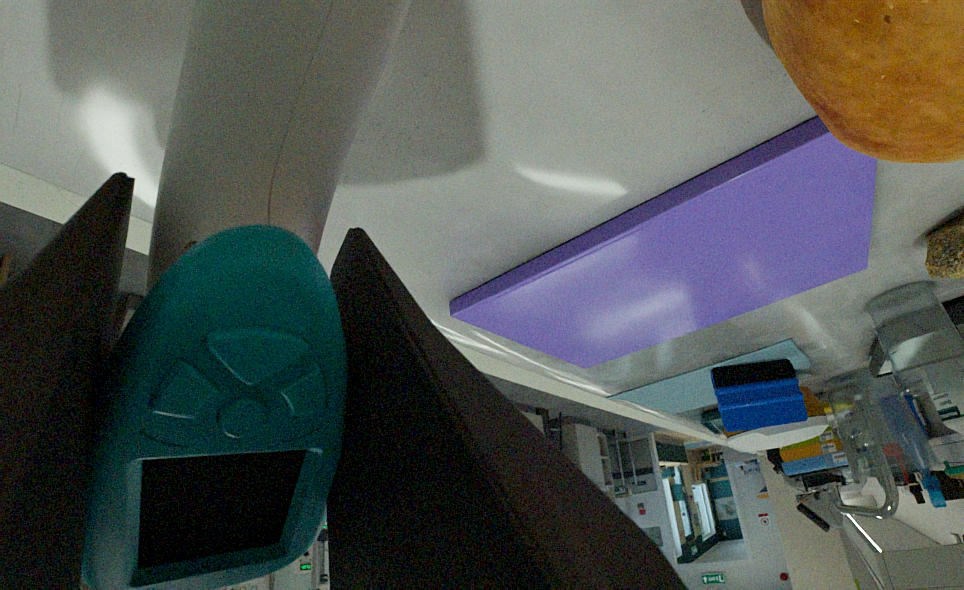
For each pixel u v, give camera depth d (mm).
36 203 158
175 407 51
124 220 54
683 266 231
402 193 181
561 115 149
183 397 51
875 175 167
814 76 89
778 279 253
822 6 71
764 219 194
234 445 61
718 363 441
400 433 62
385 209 189
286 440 67
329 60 54
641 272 234
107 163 146
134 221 176
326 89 56
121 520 56
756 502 5546
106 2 97
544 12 114
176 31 107
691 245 212
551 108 146
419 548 57
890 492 687
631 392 512
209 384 53
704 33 120
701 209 186
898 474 993
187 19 105
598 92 140
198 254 50
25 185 149
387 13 55
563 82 136
